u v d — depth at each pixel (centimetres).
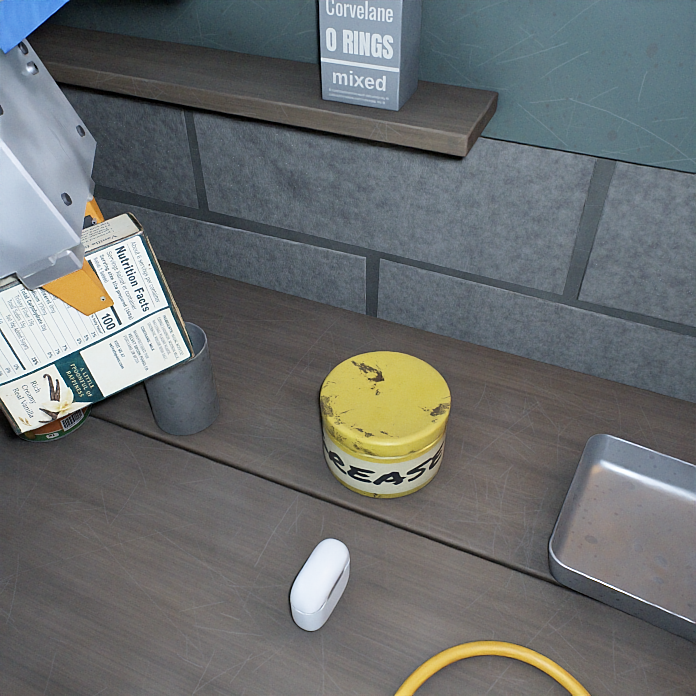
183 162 66.2
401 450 46.2
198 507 49.6
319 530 48.1
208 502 49.9
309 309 66.2
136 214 73.3
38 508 49.7
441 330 66.0
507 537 47.5
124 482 51.3
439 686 40.3
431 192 57.3
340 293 68.4
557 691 40.0
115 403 57.3
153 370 41.4
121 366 40.2
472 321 63.8
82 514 49.3
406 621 43.2
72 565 46.3
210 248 72.0
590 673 40.7
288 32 51.5
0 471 52.2
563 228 54.5
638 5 41.4
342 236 64.0
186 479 51.5
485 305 62.1
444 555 46.6
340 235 64.0
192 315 65.7
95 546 47.4
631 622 43.0
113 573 45.8
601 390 57.8
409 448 46.3
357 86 45.5
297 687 40.3
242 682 40.5
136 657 41.7
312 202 63.0
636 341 58.0
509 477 51.3
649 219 51.1
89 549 47.2
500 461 52.4
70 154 34.7
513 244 57.2
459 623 43.1
